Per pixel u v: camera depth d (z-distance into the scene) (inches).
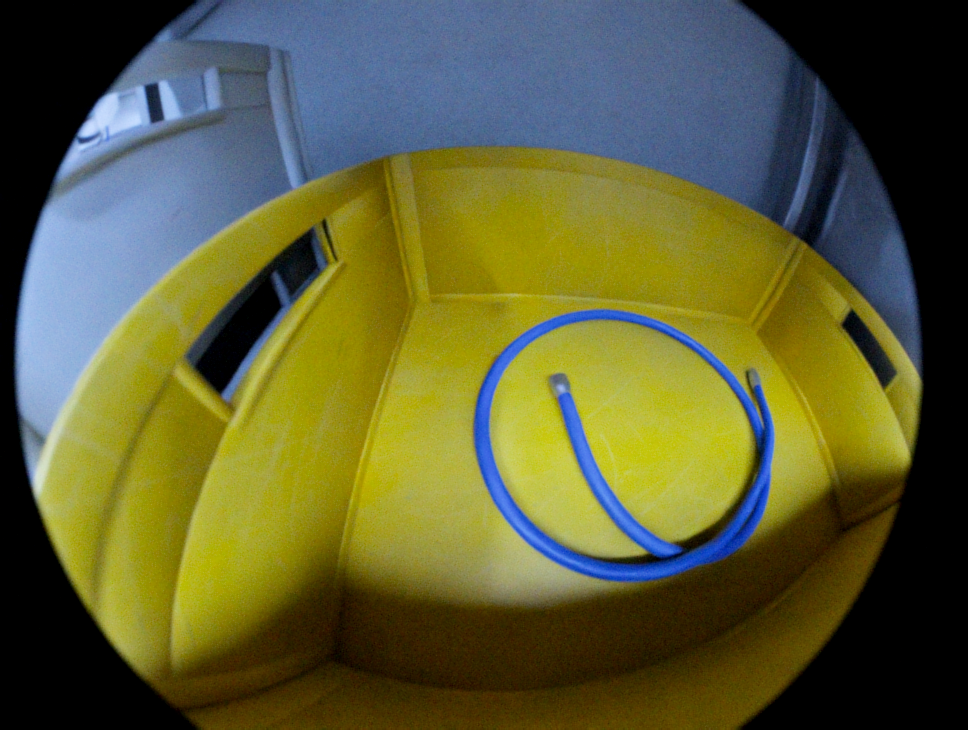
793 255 6.59
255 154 4.14
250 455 3.14
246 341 12.19
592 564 4.87
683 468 6.59
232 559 2.20
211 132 2.50
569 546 5.68
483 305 12.63
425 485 7.13
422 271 11.63
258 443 3.35
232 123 2.92
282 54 2.82
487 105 9.94
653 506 6.00
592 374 9.52
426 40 6.74
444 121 10.80
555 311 12.14
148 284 2.33
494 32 6.29
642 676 2.40
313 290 4.98
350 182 5.52
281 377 4.04
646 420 7.99
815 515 3.24
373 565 5.51
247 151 3.84
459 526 6.30
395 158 7.69
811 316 6.02
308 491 4.56
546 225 9.54
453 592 5.08
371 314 7.94
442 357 10.46
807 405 6.33
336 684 2.41
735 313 10.94
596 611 4.32
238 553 2.36
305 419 4.74
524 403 8.86
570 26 5.30
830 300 4.47
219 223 3.83
